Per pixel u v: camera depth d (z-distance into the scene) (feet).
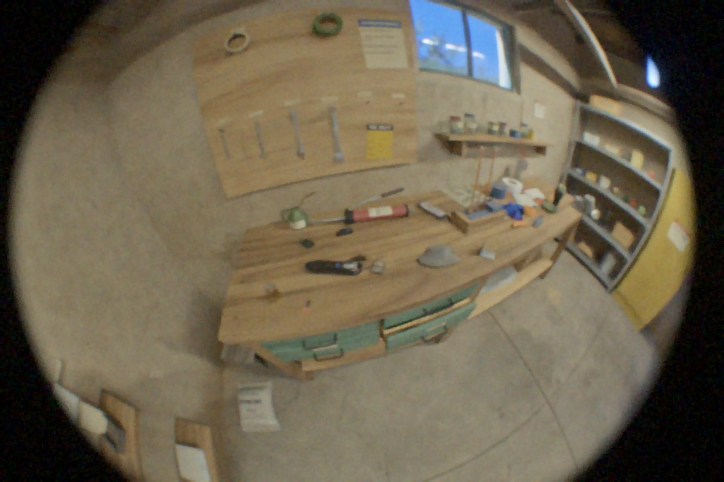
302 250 2.504
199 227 2.857
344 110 2.397
